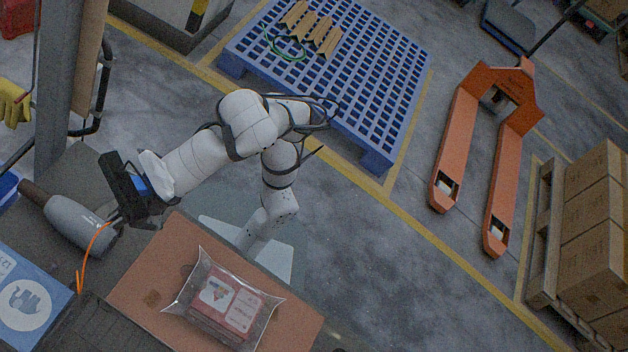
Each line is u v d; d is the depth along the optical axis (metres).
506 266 2.343
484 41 3.310
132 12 2.458
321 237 2.173
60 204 1.097
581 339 2.207
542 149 2.880
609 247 1.920
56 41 0.957
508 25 3.309
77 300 1.056
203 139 0.816
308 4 2.693
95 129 1.223
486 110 2.891
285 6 2.653
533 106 2.568
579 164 2.488
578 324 2.124
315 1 2.725
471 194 2.503
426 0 3.356
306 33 2.551
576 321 2.143
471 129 2.621
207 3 2.214
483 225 2.373
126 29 2.505
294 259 1.732
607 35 4.101
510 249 2.401
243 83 2.483
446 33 3.200
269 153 1.164
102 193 1.213
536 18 3.805
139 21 2.479
